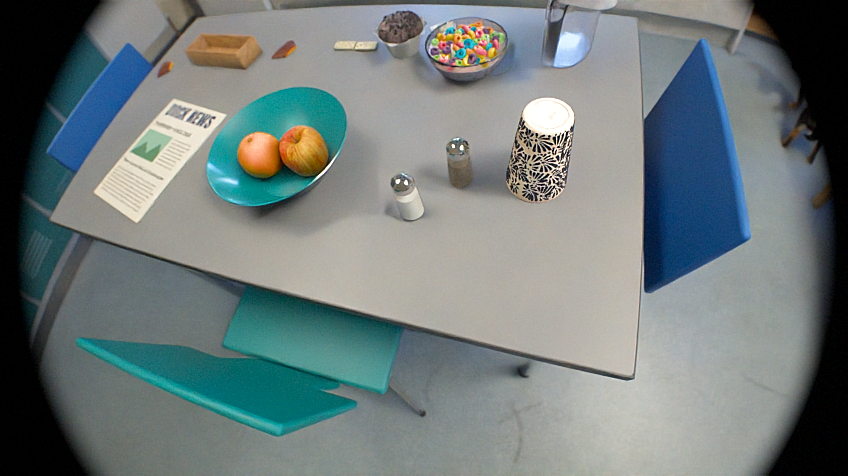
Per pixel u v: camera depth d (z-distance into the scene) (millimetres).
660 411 982
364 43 738
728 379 981
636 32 650
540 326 444
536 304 457
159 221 623
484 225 517
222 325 1322
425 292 486
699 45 538
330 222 560
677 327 1075
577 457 970
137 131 762
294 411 442
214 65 813
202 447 1132
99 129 840
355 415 1115
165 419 1192
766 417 907
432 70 678
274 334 791
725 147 445
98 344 470
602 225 489
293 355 763
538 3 1720
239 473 1081
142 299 1434
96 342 477
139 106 809
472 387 1100
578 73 620
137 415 1212
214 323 1331
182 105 763
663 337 1070
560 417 1024
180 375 457
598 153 540
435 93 649
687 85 567
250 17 898
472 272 488
